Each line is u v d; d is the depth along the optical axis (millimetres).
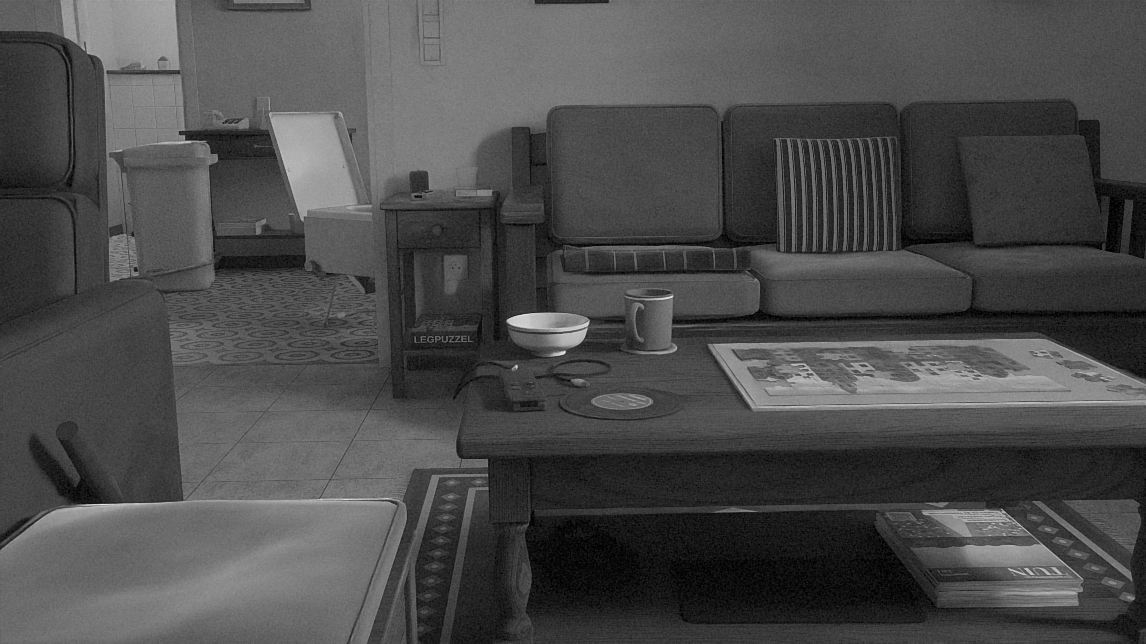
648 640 1474
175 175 5143
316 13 5814
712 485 1421
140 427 1659
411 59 3509
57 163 1771
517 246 2742
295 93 5893
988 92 3580
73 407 1419
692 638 1478
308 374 3612
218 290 5323
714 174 3357
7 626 986
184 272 5244
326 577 1057
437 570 2048
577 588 1634
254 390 3413
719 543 1797
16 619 999
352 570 1082
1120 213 3315
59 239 1769
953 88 3575
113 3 7722
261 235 5730
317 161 4534
